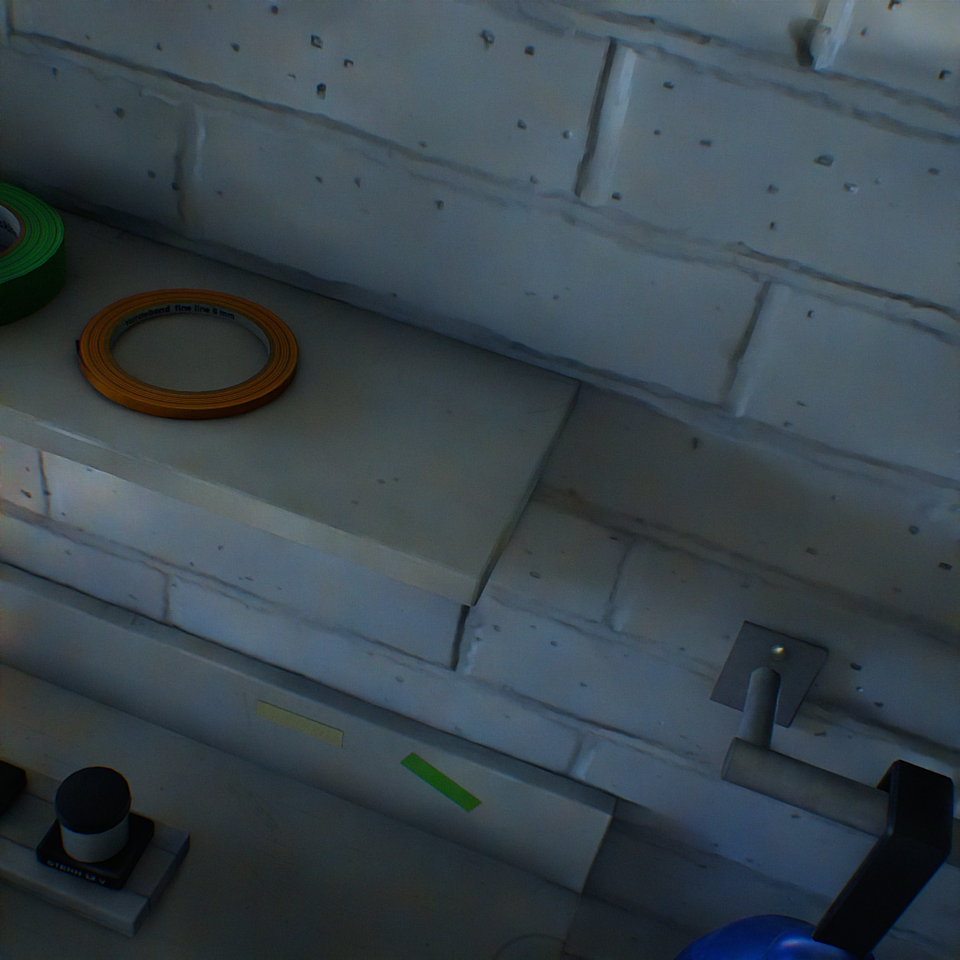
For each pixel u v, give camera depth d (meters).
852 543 0.627
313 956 0.789
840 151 0.510
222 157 0.613
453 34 0.535
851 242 0.532
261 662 0.845
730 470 0.625
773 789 0.630
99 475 0.790
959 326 0.539
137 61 0.596
